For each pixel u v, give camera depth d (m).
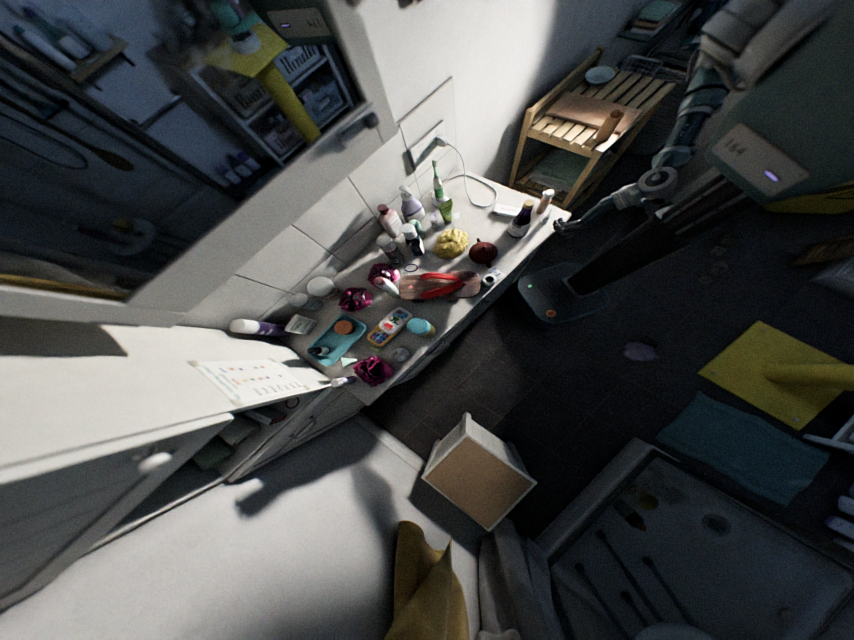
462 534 1.087
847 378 1.027
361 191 0.688
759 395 1.304
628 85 0.958
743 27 0.307
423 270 0.841
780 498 1.199
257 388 0.536
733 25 0.311
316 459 1.006
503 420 1.459
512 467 1.011
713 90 0.518
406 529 0.862
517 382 1.498
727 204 0.549
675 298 1.485
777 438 1.254
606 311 1.522
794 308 1.386
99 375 0.356
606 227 1.647
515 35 0.675
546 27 0.733
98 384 0.343
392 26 0.461
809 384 1.160
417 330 0.620
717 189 0.553
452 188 0.902
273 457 0.838
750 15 0.300
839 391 1.261
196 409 0.397
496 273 0.798
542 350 1.521
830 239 1.442
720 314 1.431
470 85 0.693
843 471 1.198
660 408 1.363
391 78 0.528
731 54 0.329
